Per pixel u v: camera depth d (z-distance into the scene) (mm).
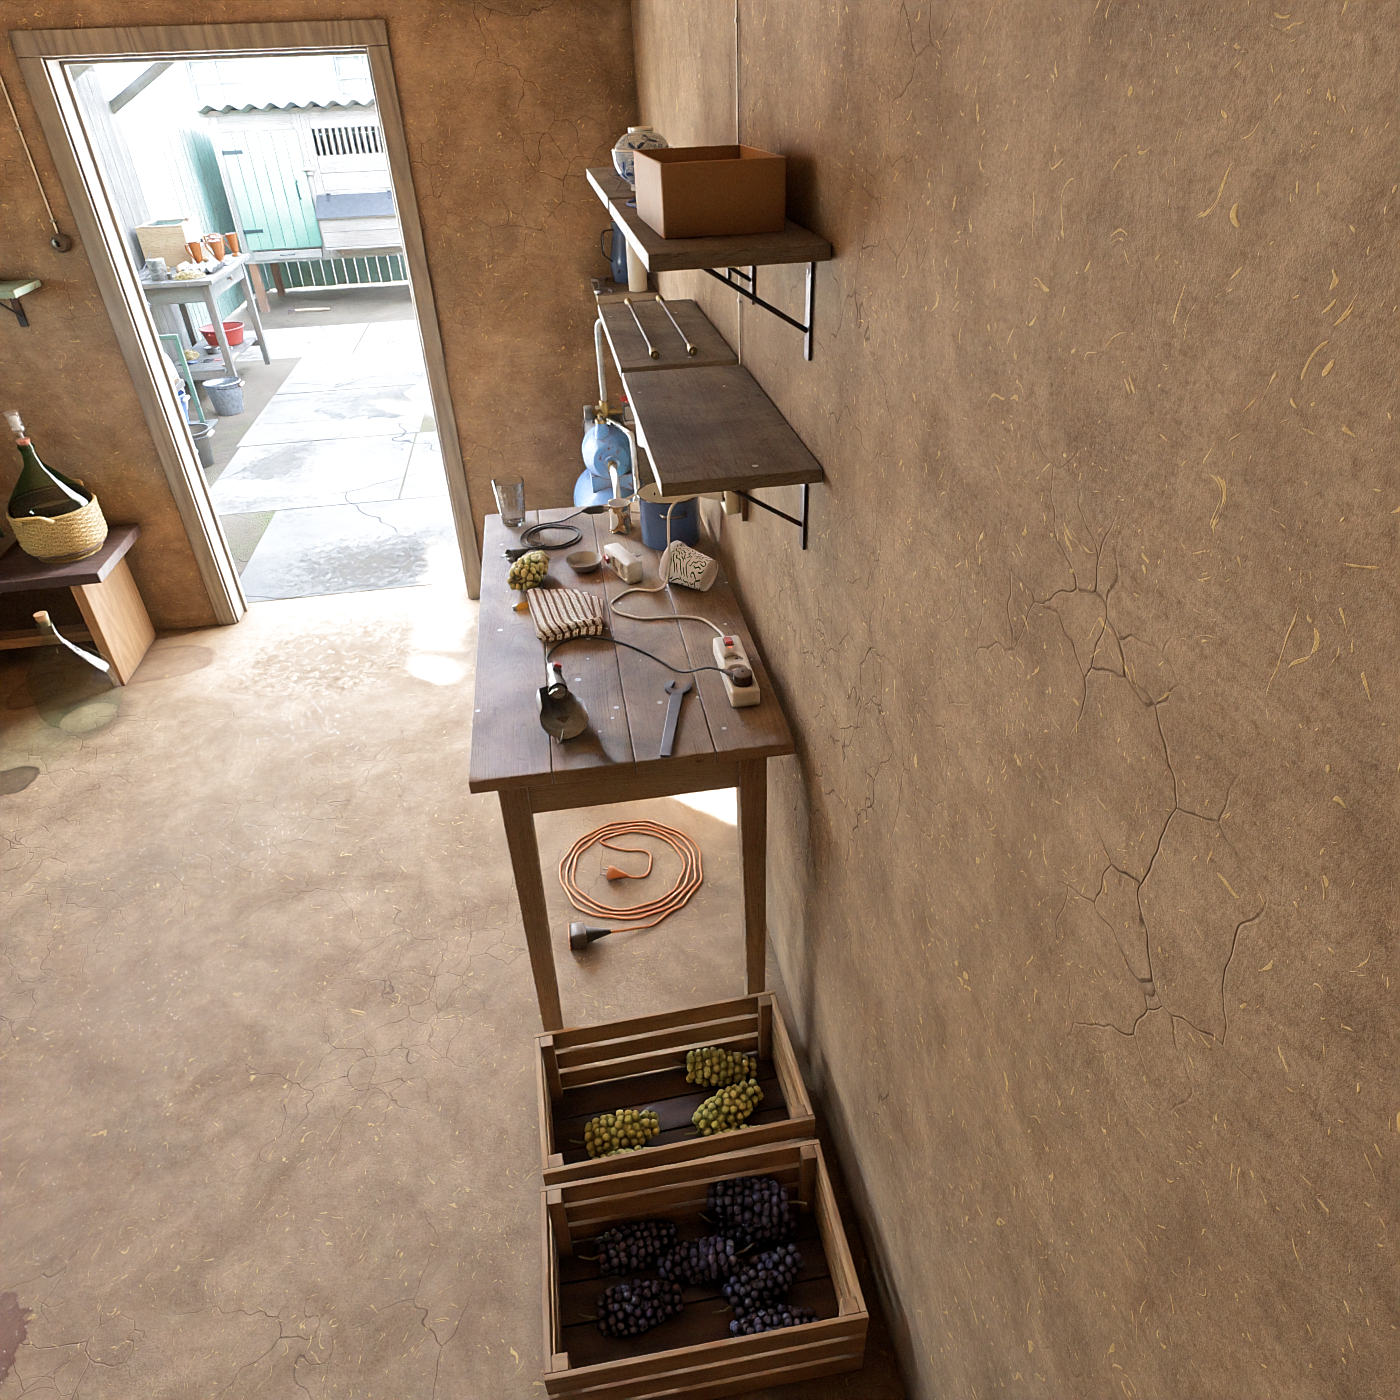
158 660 3617
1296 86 471
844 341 1229
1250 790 564
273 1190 1881
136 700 3388
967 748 985
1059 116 680
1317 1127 541
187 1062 2133
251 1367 1624
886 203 1031
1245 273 519
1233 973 600
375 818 2811
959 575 953
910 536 1076
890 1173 1494
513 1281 1726
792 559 1668
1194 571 591
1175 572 610
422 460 5376
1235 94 511
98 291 3146
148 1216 1846
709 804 2816
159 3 2776
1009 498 826
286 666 3550
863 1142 1654
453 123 3050
